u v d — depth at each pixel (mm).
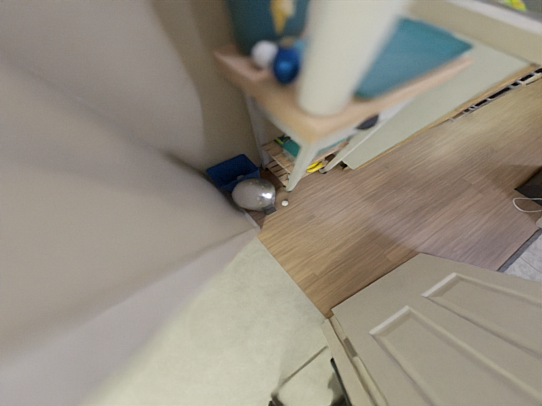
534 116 1448
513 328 439
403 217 1037
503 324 456
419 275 773
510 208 1081
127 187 221
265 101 290
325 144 386
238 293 846
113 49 271
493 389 356
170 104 408
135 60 298
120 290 119
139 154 343
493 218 1049
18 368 61
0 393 55
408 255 944
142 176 280
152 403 680
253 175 830
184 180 469
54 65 254
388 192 1106
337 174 1153
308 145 365
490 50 349
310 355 754
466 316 521
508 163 1231
